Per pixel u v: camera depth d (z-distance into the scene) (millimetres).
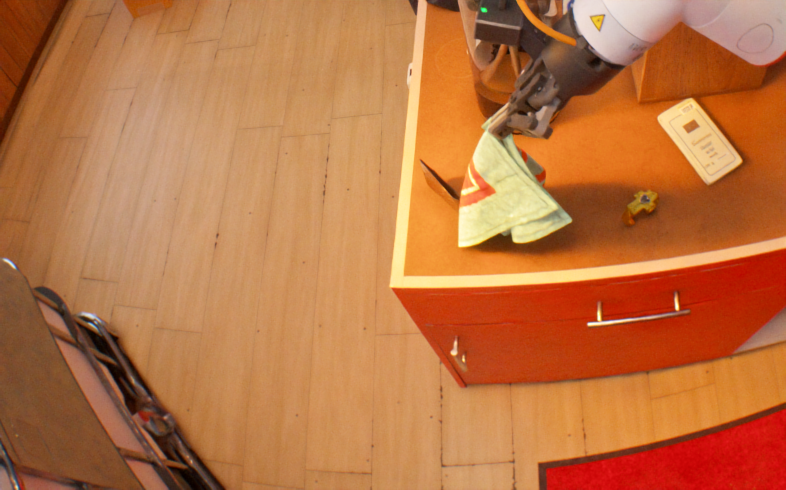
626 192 847
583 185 874
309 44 2537
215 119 2328
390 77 2316
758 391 1155
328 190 1996
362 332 1595
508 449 1246
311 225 1904
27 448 636
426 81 1094
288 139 2190
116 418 1136
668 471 1068
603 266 769
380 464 1272
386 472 1251
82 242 1973
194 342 1631
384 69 2352
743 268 747
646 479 1071
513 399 1357
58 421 822
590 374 1267
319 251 1827
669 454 1107
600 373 1262
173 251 1902
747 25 457
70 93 2613
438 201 910
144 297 1773
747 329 1027
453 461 1248
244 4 2822
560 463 1178
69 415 886
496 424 1310
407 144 1002
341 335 1598
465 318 909
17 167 2313
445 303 855
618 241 792
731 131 870
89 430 903
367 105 2238
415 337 1556
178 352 1607
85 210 2086
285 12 2718
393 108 2204
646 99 947
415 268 833
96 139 2362
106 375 1335
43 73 2768
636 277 756
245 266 1824
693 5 449
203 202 2042
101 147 2323
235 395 1481
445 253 842
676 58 872
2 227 2066
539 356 1105
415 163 971
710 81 904
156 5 2906
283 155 2140
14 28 2639
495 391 1386
